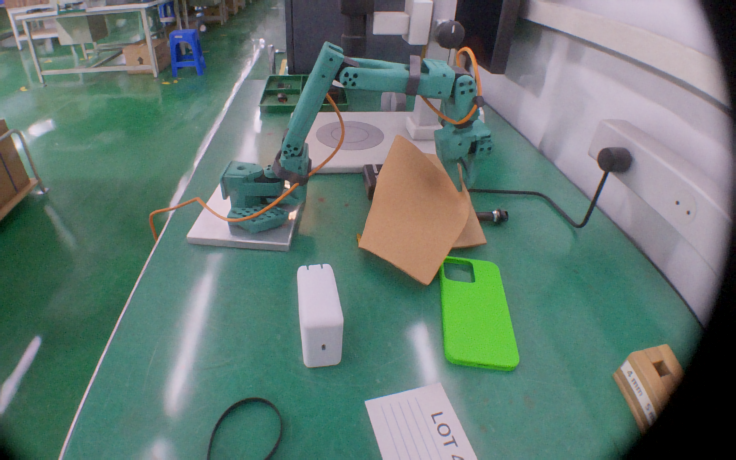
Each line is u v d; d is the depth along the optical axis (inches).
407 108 37.25
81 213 73.00
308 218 21.78
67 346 46.77
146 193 79.46
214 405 12.47
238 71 162.35
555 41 27.26
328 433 11.69
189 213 22.23
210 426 11.81
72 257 61.90
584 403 11.96
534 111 30.70
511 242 19.84
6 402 38.57
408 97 40.11
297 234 20.55
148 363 13.78
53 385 41.67
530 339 14.57
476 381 13.13
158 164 90.52
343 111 36.38
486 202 23.12
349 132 30.37
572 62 25.41
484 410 12.15
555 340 14.43
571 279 17.32
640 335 14.17
